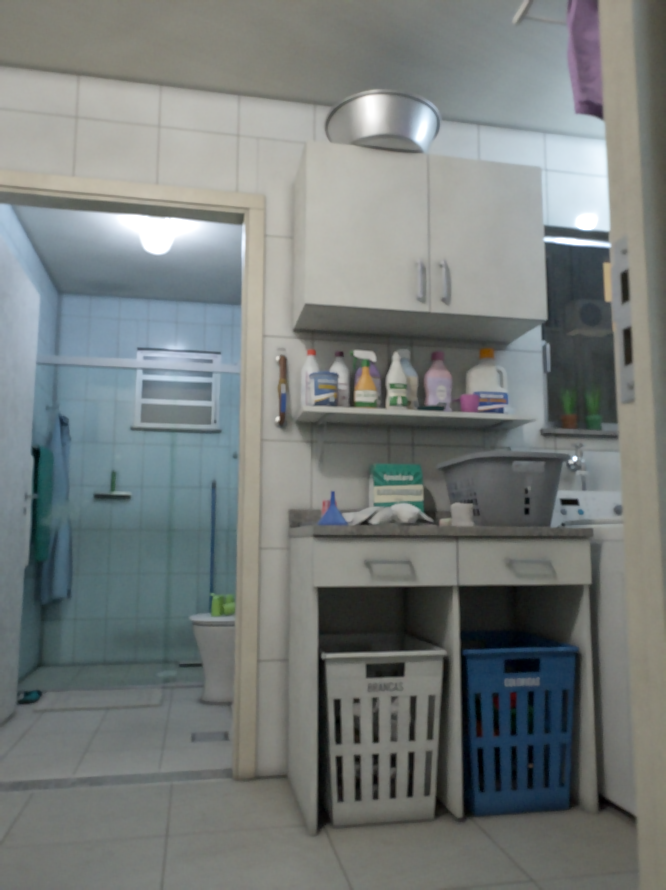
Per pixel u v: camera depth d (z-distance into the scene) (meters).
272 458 2.672
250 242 2.746
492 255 2.598
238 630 2.571
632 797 2.113
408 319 2.606
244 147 2.801
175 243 4.235
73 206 2.718
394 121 2.489
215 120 2.791
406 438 2.784
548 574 2.243
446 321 2.628
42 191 2.626
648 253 0.517
